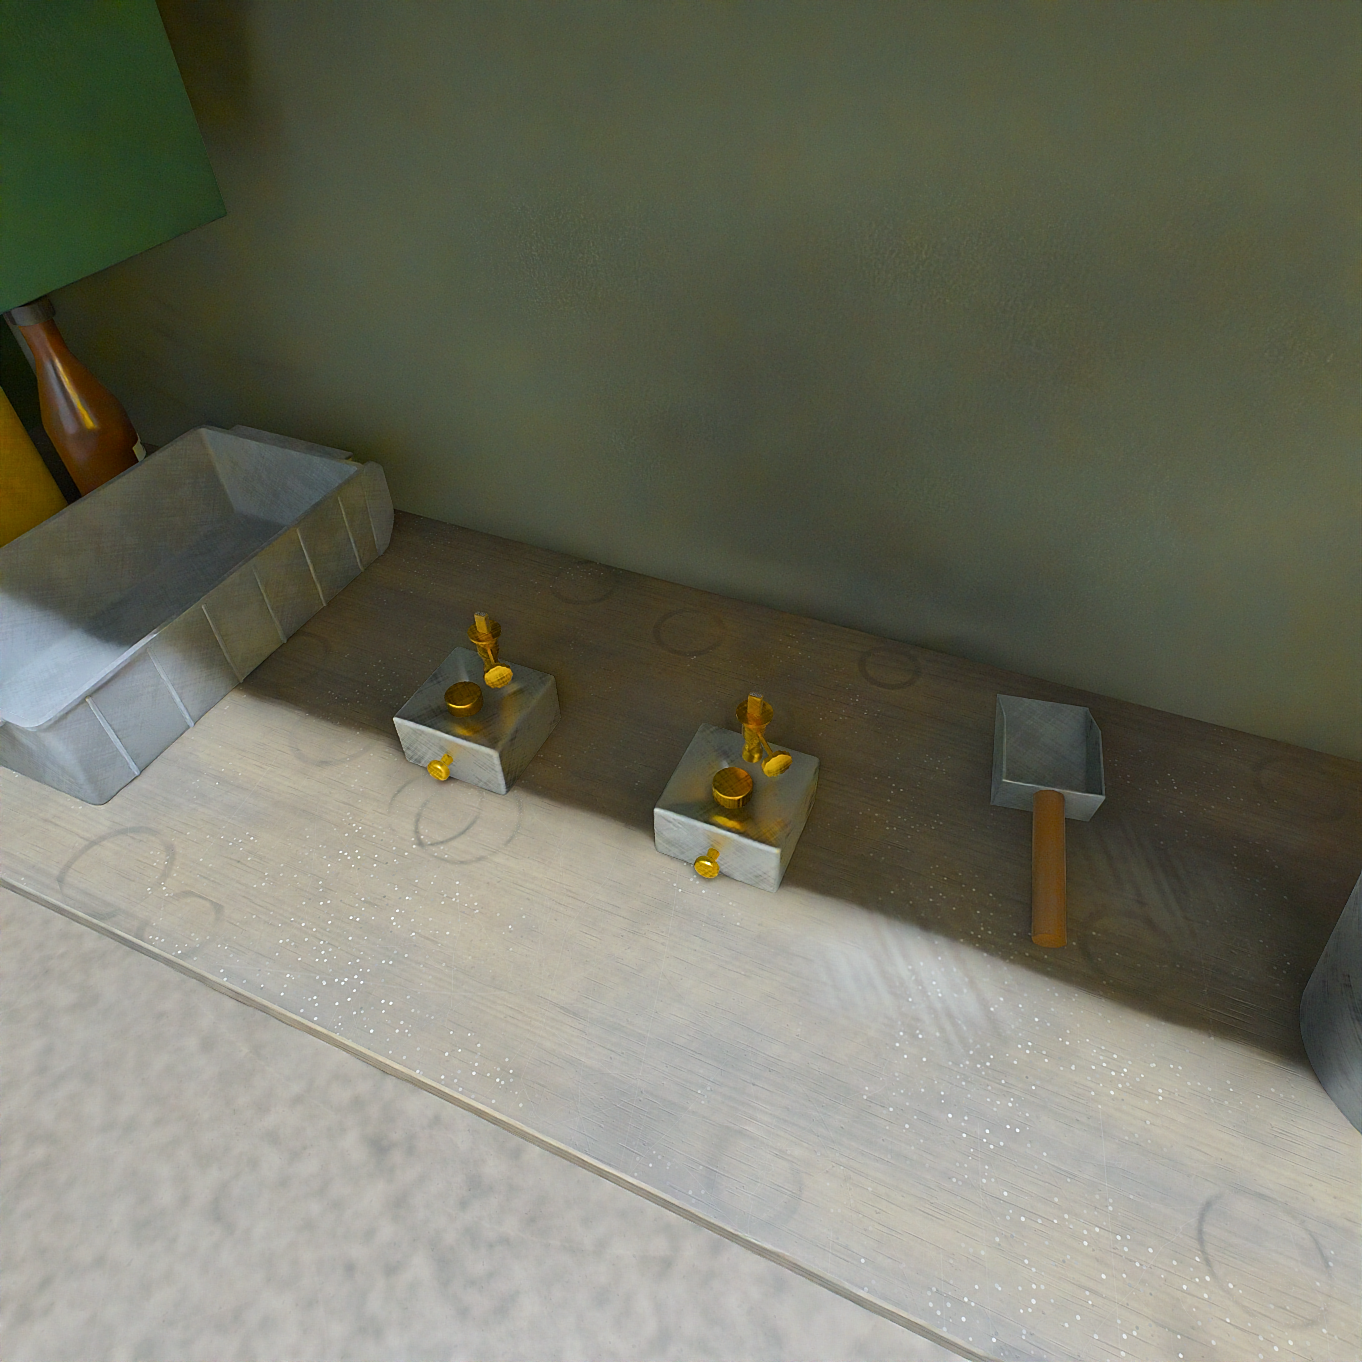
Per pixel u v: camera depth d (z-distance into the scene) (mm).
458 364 918
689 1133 534
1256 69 537
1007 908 635
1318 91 532
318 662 826
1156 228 606
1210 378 650
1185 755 730
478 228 810
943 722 760
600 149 721
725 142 680
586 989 599
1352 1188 509
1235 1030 572
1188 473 698
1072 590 802
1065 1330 465
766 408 808
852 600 908
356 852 679
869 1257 489
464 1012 589
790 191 683
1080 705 771
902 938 620
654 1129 536
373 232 858
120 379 1157
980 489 775
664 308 786
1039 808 656
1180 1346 460
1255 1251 489
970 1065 559
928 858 665
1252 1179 513
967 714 766
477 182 782
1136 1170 517
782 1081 554
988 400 724
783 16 614
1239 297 612
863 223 677
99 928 647
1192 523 721
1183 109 561
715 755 671
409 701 716
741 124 667
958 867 660
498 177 771
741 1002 590
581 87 697
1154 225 605
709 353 796
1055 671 864
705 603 875
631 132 703
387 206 834
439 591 895
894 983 598
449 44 717
